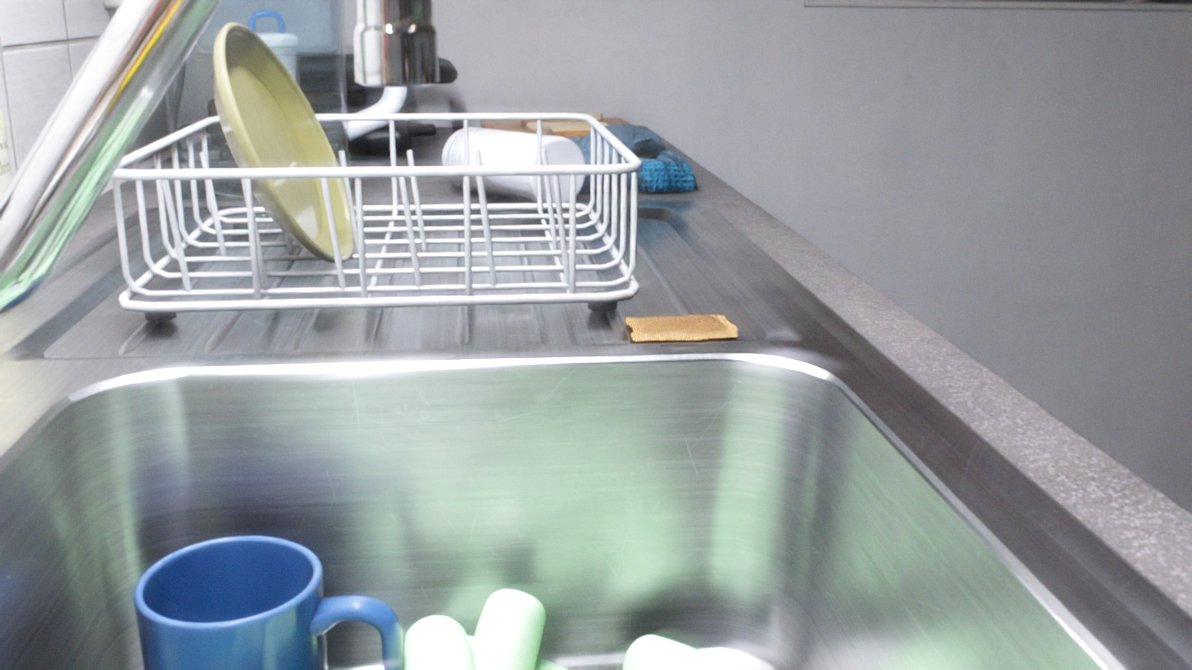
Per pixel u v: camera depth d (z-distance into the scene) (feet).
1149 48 5.518
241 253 2.699
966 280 5.765
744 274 2.436
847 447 1.701
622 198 2.338
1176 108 5.623
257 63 2.421
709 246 2.713
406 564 1.905
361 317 2.166
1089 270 5.825
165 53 1.062
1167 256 5.851
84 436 1.697
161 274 2.277
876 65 5.394
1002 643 1.205
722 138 5.414
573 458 1.896
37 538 1.515
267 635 1.535
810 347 1.927
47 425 1.586
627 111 5.327
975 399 1.703
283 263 2.601
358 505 1.873
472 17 5.126
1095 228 5.761
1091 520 1.306
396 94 3.503
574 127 4.429
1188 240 5.838
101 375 1.761
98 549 1.721
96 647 1.688
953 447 1.499
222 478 1.837
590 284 2.229
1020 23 5.412
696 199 3.391
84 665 1.634
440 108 5.227
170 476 1.817
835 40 5.338
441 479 1.879
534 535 1.919
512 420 1.870
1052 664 1.104
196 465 1.826
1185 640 1.037
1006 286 5.799
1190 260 5.873
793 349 1.916
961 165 5.585
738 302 2.291
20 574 1.452
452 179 3.427
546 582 1.940
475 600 1.933
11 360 1.830
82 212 1.109
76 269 2.443
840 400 1.740
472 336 2.049
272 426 1.828
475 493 1.891
